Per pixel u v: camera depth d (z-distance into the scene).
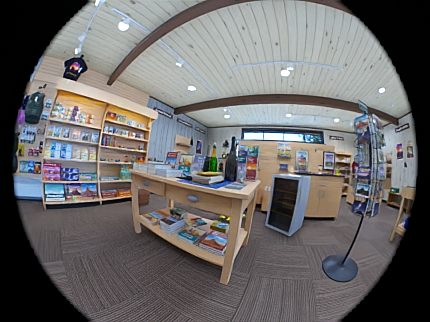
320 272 0.508
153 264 0.737
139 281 0.495
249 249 1.121
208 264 0.873
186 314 0.318
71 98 0.925
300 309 0.233
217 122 5.220
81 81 1.088
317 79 1.477
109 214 1.329
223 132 5.722
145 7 0.459
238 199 0.651
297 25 0.617
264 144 2.636
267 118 4.081
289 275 0.623
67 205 0.874
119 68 1.344
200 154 5.613
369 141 0.404
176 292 0.498
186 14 0.639
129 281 0.452
